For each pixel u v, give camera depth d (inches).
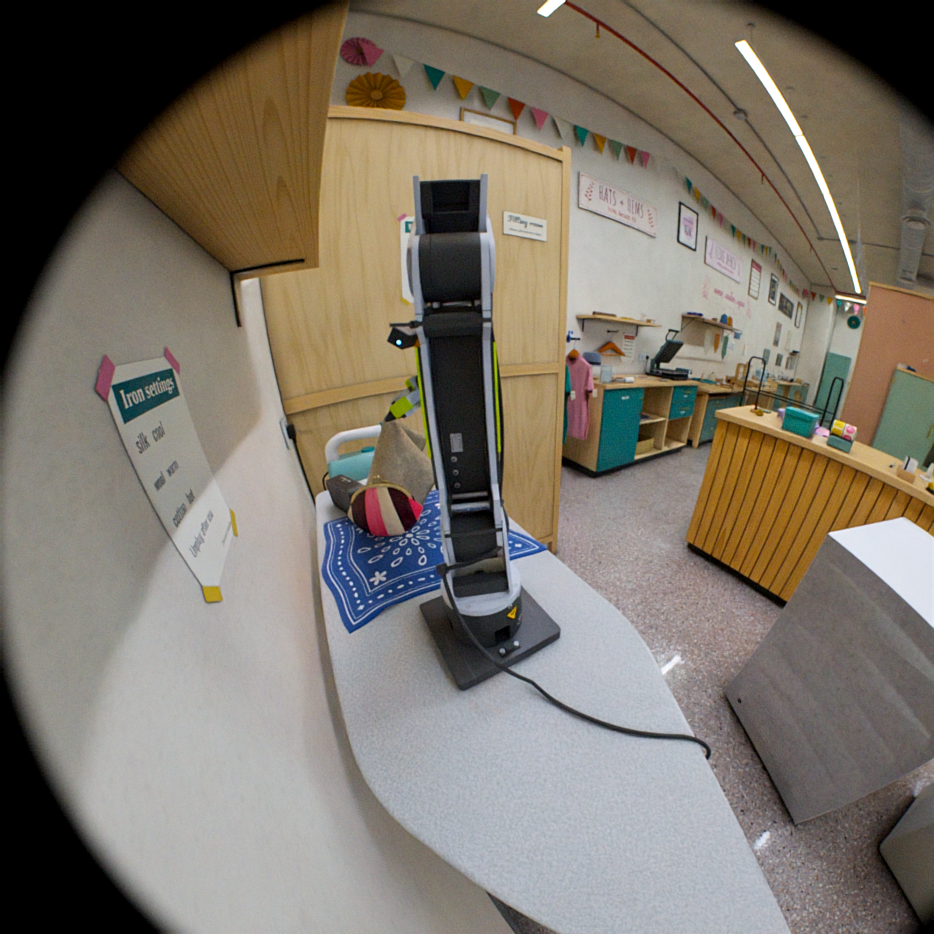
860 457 40.87
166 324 6.31
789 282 185.66
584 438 102.46
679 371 122.47
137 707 2.95
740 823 26.92
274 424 24.90
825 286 206.77
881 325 62.69
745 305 158.28
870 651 20.45
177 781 2.99
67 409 2.30
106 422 3.64
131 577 4.07
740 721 39.55
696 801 8.49
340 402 35.20
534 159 31.11
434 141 23.67
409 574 18.94
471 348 10.38
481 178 6.66
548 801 8.92
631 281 103.46
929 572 19.81
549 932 18.51
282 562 17.55
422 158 24.45
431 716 11.54
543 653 14.50
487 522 12.71
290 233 11.24
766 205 108.68
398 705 11.79
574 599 17.56
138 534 4.66
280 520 19.99
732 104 45.22
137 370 4.83
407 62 28.48
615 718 11.67
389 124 19.67
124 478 4.33
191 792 3.18
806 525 50.11
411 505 21.36
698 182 93.80
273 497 19.62
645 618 58.82
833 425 42.59
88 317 2.45
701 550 75.19
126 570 3.94
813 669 27.25
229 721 5.96
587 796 9.05
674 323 128.11
